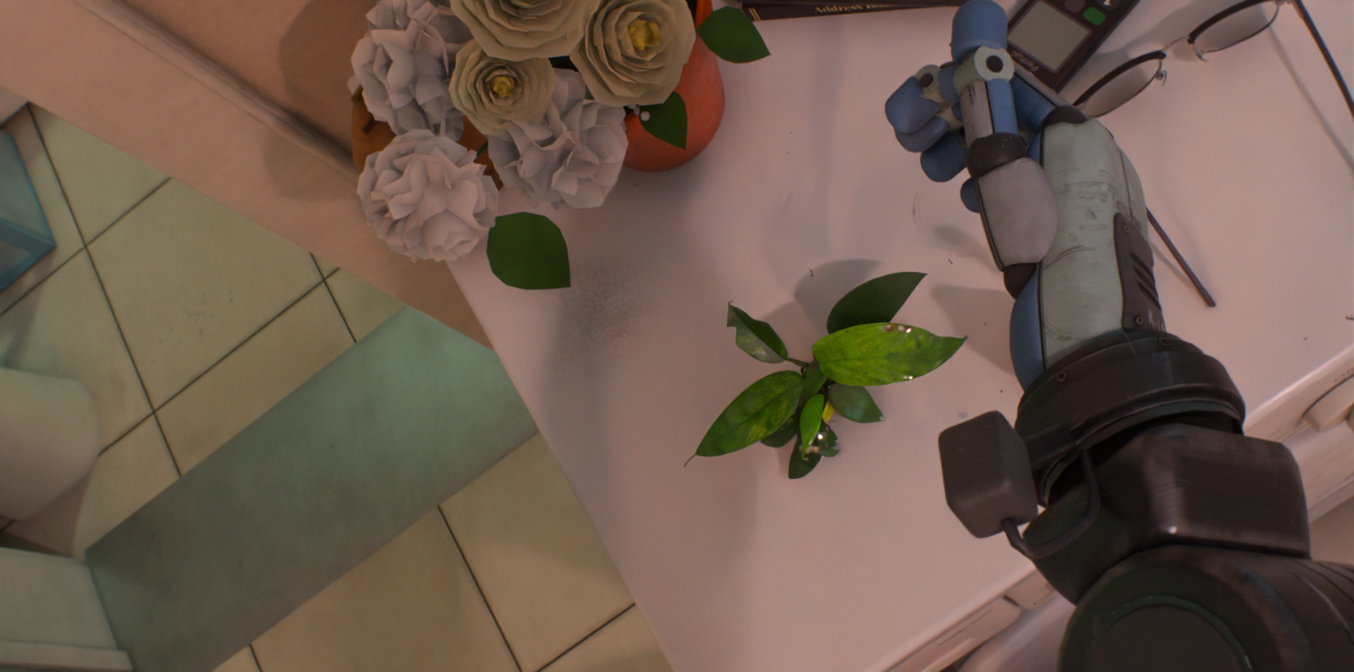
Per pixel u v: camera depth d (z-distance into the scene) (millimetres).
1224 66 843
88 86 1068
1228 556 333
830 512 859
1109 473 370
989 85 430
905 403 860
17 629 1938
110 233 2338
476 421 1976
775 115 946
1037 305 409
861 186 909
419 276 1503
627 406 928
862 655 828
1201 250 819
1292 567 342
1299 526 381
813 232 913
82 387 2262
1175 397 379
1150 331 397
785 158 935
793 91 946
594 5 753
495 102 760
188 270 2253
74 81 1058
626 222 966
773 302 910
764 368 900
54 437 2150
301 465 2065
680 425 911
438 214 743
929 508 837
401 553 1969
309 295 2150
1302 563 350
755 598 861
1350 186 798
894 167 904
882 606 832
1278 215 808
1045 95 435
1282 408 794
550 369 957
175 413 2185
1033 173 419
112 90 1083
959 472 337
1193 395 380
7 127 2499
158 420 2195
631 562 898
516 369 967
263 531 2058
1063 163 419
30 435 2113
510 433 1950
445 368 2018
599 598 1841
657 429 916
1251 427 793
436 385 2016
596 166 786
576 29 756
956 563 823
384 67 789
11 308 2376
